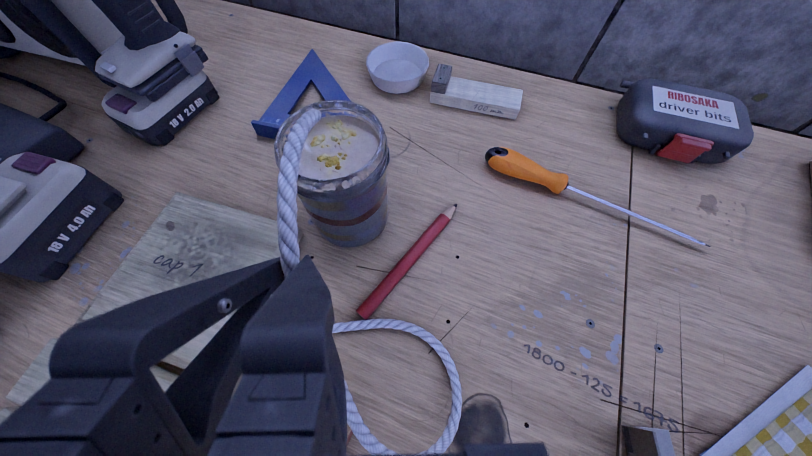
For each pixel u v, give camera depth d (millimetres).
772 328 281
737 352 272
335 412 78
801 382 258
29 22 366
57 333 282
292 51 475
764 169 365
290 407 61
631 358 270
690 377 262
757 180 358
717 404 253
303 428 58
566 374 264
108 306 271
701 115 350
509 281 303
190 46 367
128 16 318
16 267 273
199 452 89
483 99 398
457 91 405
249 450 55
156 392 74
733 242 321
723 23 532
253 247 297
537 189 353
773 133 392
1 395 259
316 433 59
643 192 351
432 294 297
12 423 59
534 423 248
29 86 431
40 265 289
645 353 272
